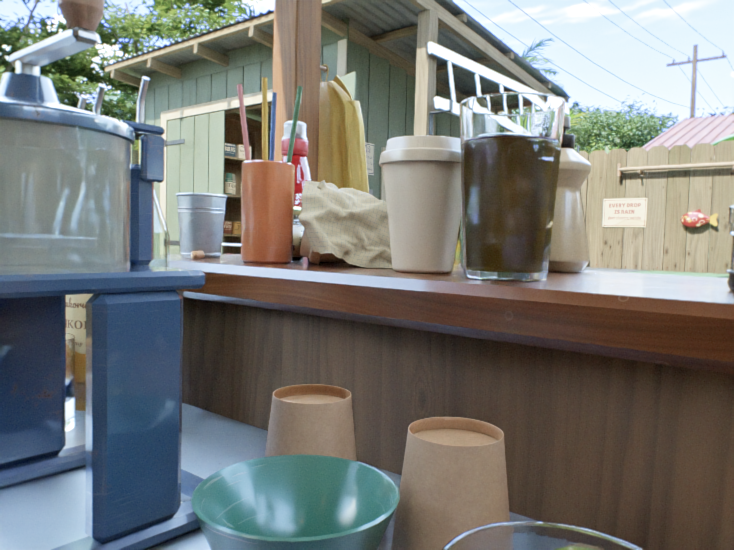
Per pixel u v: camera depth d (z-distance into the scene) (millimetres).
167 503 393
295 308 569
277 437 418
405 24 3733
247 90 4322
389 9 3581
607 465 416
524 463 455
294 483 382
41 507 444
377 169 3997
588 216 4626
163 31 31802
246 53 4317
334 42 3778
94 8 348
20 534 404
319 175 1688
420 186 563
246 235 700
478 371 478
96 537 362
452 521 333
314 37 1578
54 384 500
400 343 527
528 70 4298
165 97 4985
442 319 462
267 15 3780
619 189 4475
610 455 415
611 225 4513
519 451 458
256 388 651
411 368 520
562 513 438
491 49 3812
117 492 366
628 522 408
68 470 511
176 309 390
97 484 360
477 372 479
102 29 31163
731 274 454
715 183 4077
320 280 544
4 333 469
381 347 540
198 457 553
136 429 373
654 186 4322
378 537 310
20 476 480
